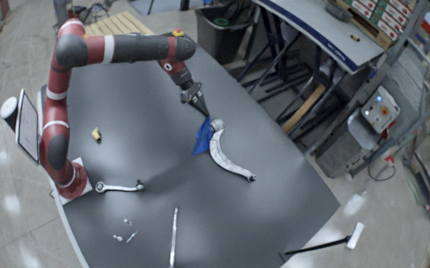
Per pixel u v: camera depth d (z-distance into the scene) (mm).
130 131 1161
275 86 2747
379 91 1246
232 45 2349
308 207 1058
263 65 2882
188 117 1255
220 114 1294
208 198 1030
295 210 1043
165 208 978
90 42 488
